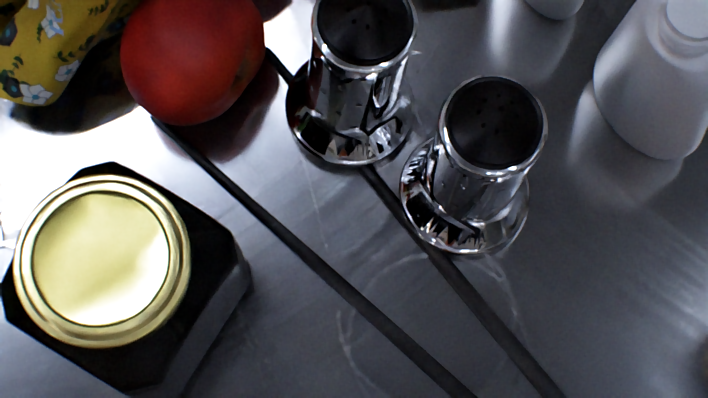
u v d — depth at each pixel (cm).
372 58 56.9
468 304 63.9
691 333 63.5
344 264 64.7
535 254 64.5
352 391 63.5
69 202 56.3
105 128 66.6
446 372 62.9
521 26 66.9
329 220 65.2
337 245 64.9
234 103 66.6
